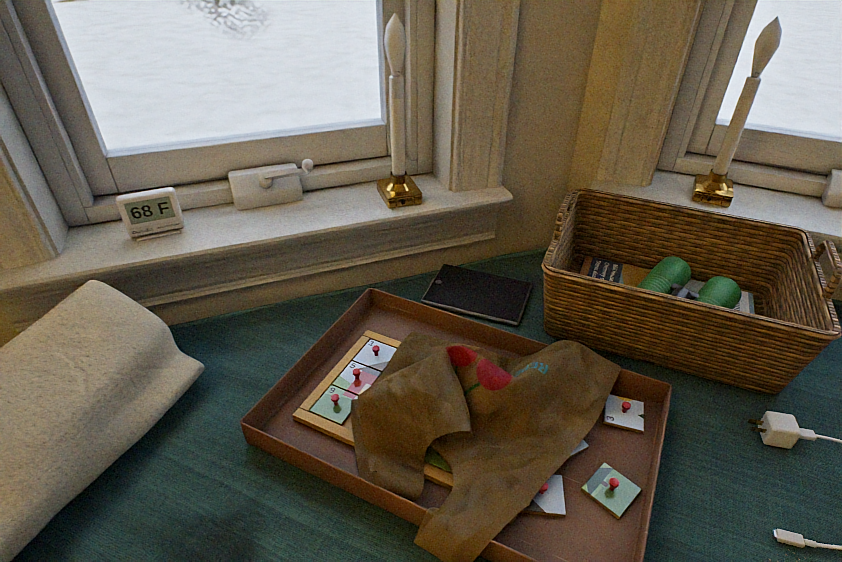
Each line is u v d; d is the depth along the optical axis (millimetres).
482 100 834
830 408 708
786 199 916
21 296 753
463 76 803
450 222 950
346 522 576
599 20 839
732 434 675
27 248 720
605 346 777
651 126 887
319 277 933
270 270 875
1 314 770
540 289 911
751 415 697
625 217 912
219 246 777
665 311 693
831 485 616
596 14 832
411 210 867
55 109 732
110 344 630
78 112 752
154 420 642
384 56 860
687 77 901
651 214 893
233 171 865
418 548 558
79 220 807
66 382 578
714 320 673
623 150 924
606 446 651
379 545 559
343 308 867
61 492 537
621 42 844
